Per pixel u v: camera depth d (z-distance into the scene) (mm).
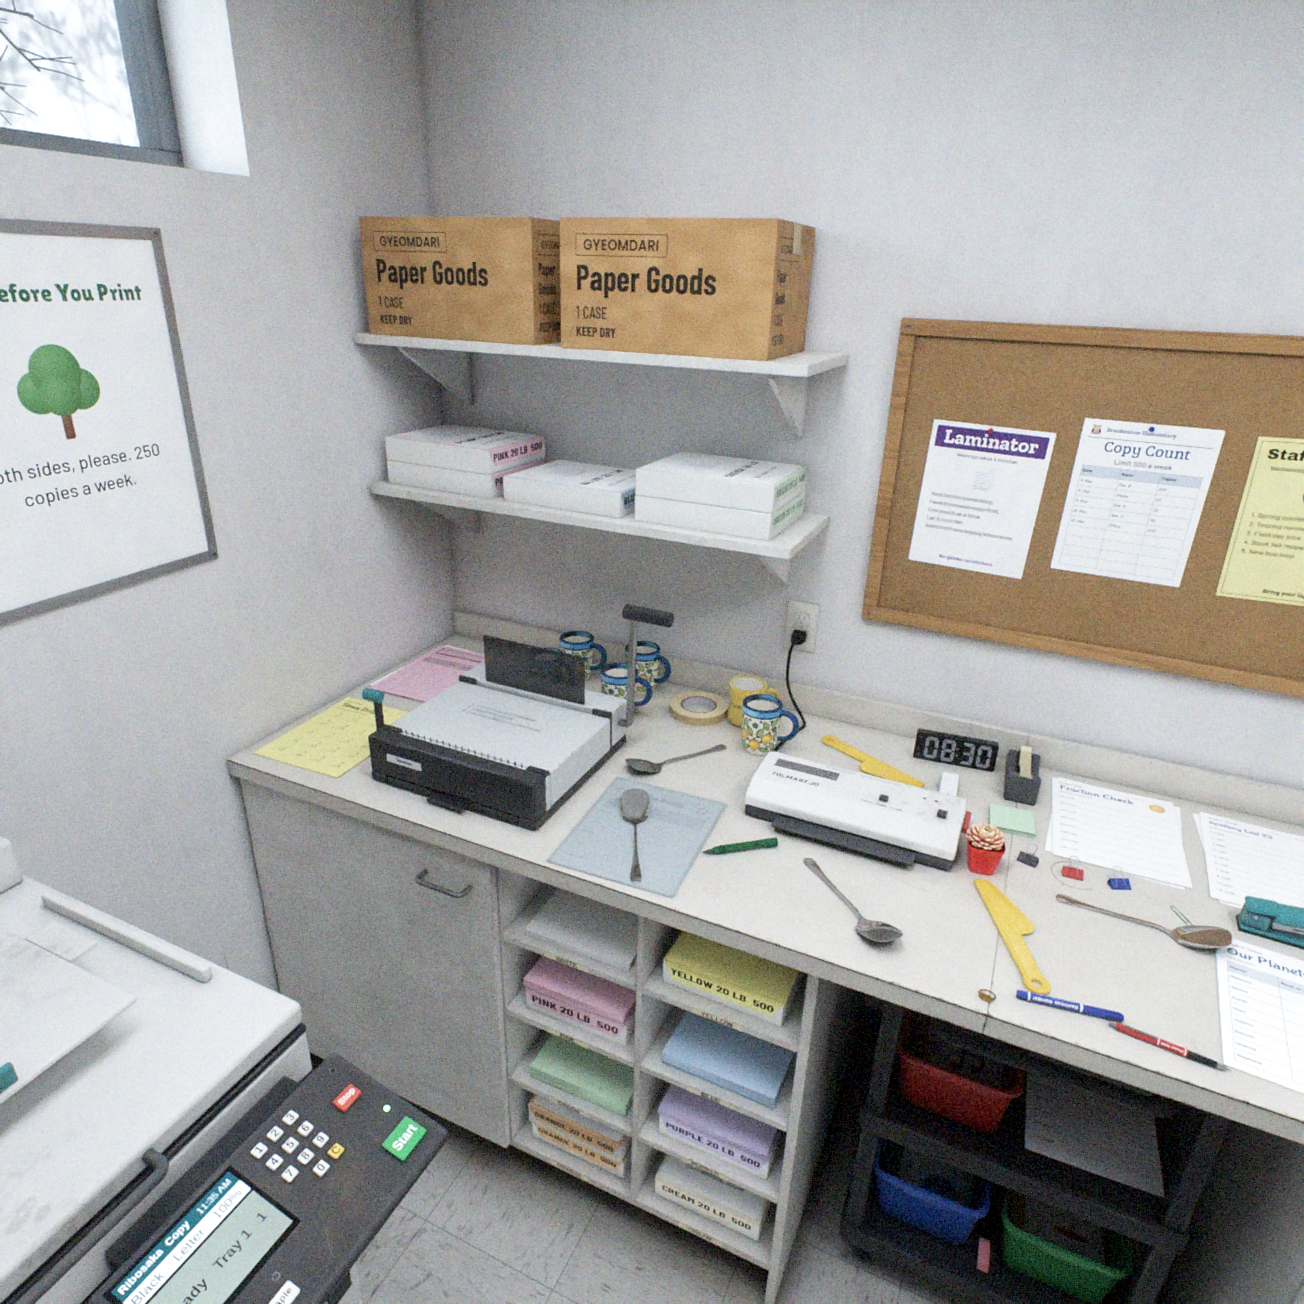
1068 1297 1567
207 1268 795
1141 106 1363
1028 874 1457
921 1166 1748
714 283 1466
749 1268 1721
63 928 1018
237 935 1851
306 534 1809
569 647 2039
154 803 1602
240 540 1662
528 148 1808
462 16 1770
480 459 1820
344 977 1852
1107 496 1564
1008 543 1666
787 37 1537
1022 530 1647
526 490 1804
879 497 1734
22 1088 884
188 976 1028
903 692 1879
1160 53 1332
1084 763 1742
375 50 1728
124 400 1401
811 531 1686
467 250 1638
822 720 1944
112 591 1448
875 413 1699
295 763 1712
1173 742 1678
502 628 2266
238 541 1658
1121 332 1464
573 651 2041
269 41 1514
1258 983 1240
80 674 1426
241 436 1619
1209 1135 1274
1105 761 1723
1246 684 1571
